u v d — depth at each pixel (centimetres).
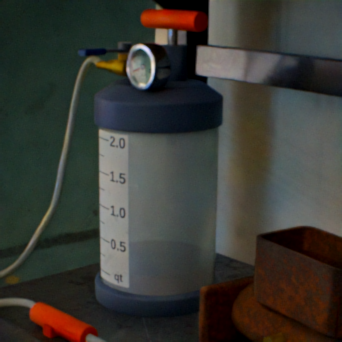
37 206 261.1
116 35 265.8
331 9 100.8
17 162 252.2
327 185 106.9
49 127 257.1
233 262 113.5
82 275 107.3
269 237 82.5
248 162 116.2
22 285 103.3
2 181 250.2
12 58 242.2
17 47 242.4
